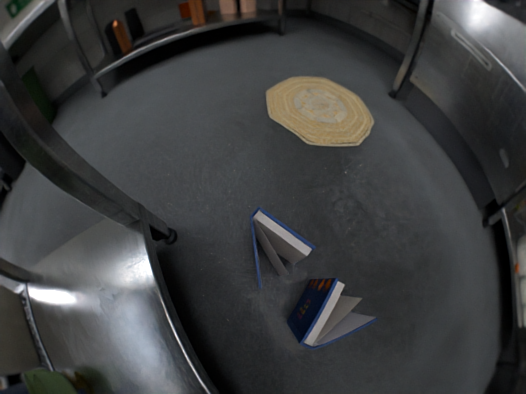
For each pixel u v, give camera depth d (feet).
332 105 2.082
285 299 1.206
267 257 1.351
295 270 1.296
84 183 0.552
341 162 1.697
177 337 0.665
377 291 1.160
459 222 1.298
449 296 0.975
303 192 1.574
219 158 1.775
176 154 1.835
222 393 0.871
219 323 1.145
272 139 1.852
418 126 1.953
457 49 0.616
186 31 2.540
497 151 0.683
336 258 1.312
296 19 4.354
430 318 0.939
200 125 2.007
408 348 0.861
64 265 0.796
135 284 0.773
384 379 0.761
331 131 1.880
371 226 1.400
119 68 3.386
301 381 0.900
